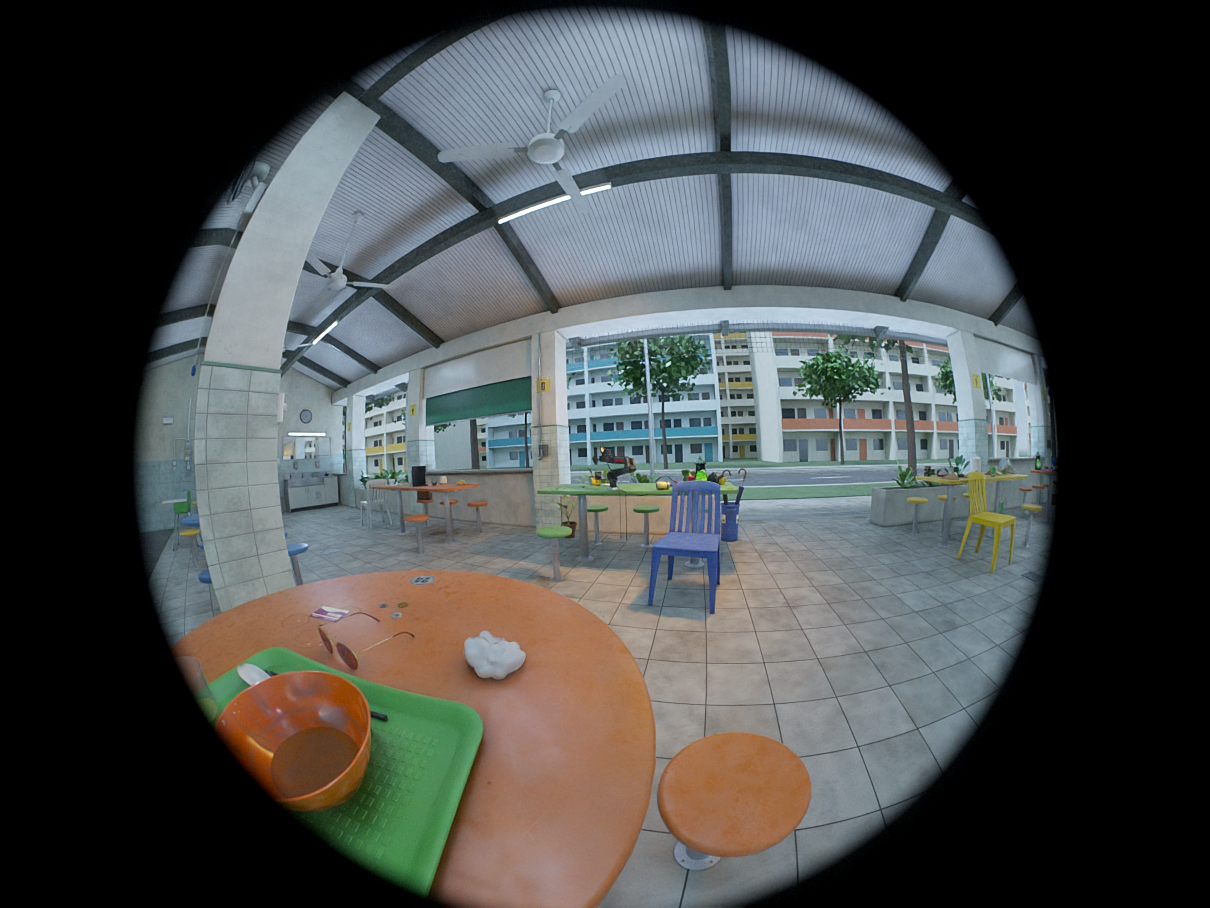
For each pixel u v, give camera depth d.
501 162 1.804
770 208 2.115
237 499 0.634
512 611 0.533
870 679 0.759
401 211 2.106
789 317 3.312
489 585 0.653
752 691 0.963
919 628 0.896
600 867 0.085
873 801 0.233
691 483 2.264
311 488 5.595
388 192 1.761
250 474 0.701
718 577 2.137
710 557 1.736
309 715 0.149
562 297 3.967
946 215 0.893
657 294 3.588
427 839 0.082
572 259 3.273
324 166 0.615
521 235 2.882
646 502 3.814
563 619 0.506
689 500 2.255
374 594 0.537
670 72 0.842
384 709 0.225
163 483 1.711
